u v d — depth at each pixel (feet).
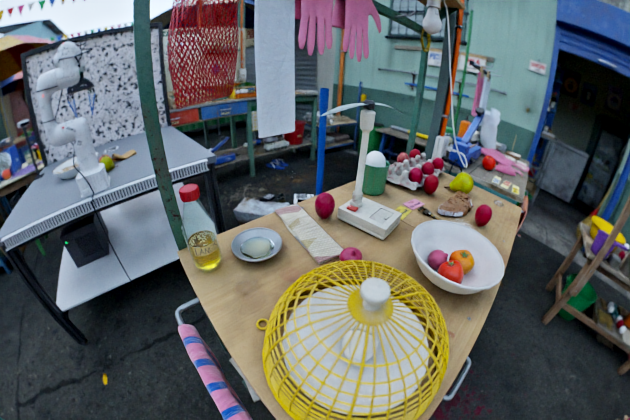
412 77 8.192
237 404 0.891
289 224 1.658
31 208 1.827
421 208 1.898
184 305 1.316
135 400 2.131
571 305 3.003
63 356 2.217
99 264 3.186
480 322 1.008
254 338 0.954
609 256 2.108
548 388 2.146
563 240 5.572
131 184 2.413
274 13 1.030
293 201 6.811
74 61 1.484
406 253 1.473
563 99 7.576
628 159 3.103
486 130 4.063
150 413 2.050
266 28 1.049
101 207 2.211
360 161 1.573
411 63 7.961
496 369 2.694
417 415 0.655
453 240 1.428
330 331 0.987
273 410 0.697
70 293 2.545
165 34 5.085
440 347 0.679
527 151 5.920
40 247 3.803
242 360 0.860
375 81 9.522
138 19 0.688
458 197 2.091
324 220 1.752
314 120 8.792
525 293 3.941
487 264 1.210
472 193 2.305
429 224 1.418
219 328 0.976
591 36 2.691
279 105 1.337
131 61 3.814
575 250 3.245
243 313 1.060
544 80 4.628
